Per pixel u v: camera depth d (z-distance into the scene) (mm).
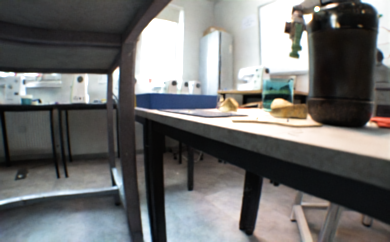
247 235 931
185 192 1489
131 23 403
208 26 2939
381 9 1061
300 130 234
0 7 276
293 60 1803
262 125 281
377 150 118
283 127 262
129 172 536
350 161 121
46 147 1840
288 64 1862
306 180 166
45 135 1830
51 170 1600
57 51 583
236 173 1926
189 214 1166
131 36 432
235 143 244
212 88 2616
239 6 2451
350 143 147
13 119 1604
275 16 1923
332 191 140
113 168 1148
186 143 381
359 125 258
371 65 237
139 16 337
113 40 478
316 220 980
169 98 658
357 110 246
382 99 543
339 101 260
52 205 1022
